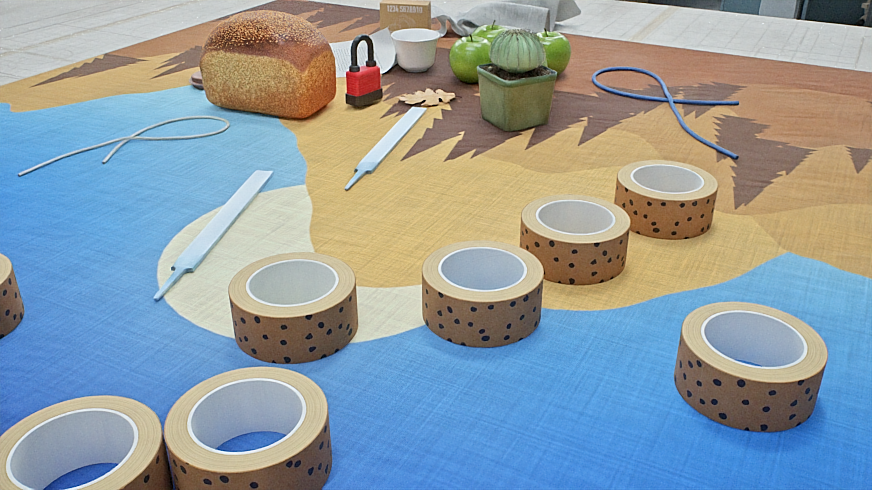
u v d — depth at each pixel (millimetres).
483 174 1073
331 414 657
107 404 591
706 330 692
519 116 1202
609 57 1553
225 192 1021
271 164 1099
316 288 785
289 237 919
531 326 751
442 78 1434
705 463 611
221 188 1031
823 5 3629
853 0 3707
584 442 630
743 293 820
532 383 693
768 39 1680
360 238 917
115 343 740
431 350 733
